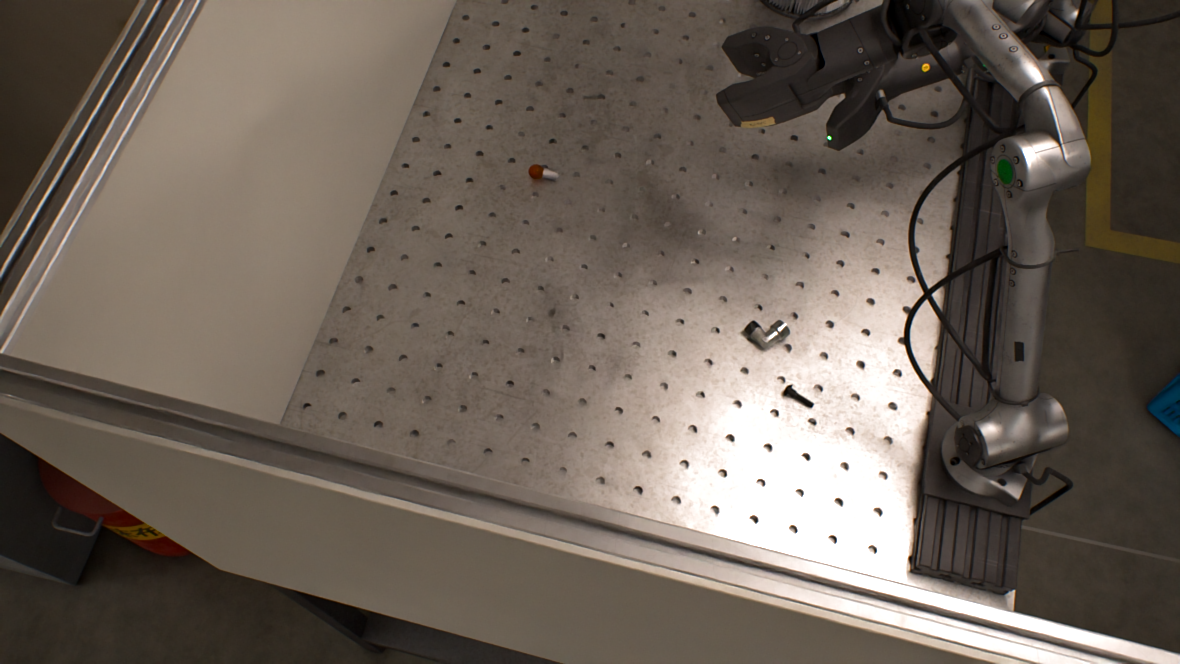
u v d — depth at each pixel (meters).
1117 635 2.059
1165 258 2.436
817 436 1.347
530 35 1.640
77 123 0.797
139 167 0.898
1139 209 2.496
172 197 0.963
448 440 1.345
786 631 0.700
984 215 1.448
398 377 1.382
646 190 1.513
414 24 1.500
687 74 1.607
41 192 0.770
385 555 0.848
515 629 1.056
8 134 1.260
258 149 1.110
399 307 1.428
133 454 0.735
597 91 1.592
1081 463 2.216
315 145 1.255
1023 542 2.140
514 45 1.631
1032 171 0.965
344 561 0.938
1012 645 0.629
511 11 1.661
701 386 1.377
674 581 0.649
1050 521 2.160
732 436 1.351
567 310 1.426
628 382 1.380
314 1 1.160
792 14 1.648
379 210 1.496
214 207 1.045
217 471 0.711
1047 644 0.636
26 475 1.855
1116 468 2.211
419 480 0.680
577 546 0.655
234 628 2.060
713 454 1.336
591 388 1.376
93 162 0.785
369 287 1.441
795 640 0.721
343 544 0.853
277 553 1.005
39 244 0.750
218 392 1.152
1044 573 2.113
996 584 1.231
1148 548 2.136
